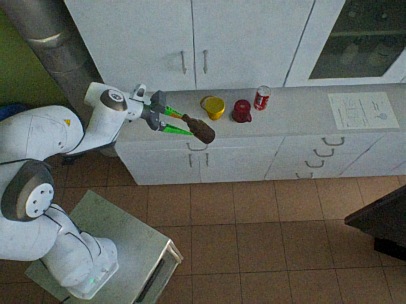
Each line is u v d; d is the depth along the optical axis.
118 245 1.140
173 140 1.384
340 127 1.349
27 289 1.721
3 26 1.443
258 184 2.023
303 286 1.732
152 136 1.327
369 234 1.705
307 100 1.420
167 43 1.126
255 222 1.904
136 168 1.672
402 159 1.720
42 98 1.974
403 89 1.451
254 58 1.220
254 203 1.961
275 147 1.501
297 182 2.030
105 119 0.852
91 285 1.045
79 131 0.687
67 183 2.024
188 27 1.063
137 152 1.484
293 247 1.833
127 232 1.162
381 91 1.445
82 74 1.407
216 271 1.768
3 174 0.521
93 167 2.079
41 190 0.538
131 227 1.171
